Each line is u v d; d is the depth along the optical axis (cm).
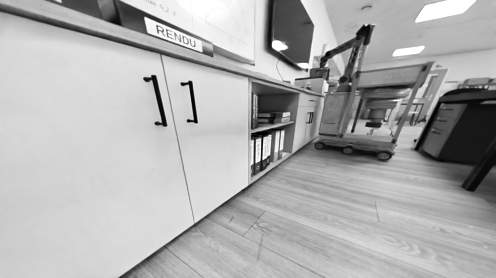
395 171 121.5
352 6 253.9
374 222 68.0
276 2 126.2
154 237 46.9
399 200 83.9
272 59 159.0
